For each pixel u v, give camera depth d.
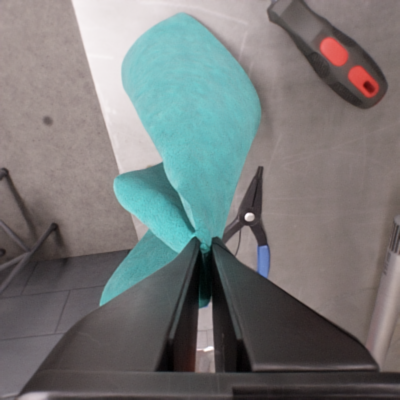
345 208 0.338
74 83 1.111
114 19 0.239
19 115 1.153
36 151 1.224
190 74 0.194
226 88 0.204
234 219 0.333
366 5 0.244
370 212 0.342
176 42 0.216
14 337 1.142
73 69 1.088
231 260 0.100
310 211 0.337
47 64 1.075
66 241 1.441
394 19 0.250
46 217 1.372
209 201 0.137
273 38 0.253
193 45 0.219
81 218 1.385
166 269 0.092
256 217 0.326
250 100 0.226
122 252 1.470
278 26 0.248
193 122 0.165
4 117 1.153
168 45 0.213
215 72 0.209
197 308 0.112
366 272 0.387
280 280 0.385
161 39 0.218
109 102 0.270
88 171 1.278
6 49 1.044
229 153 0.170
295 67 0.264
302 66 0.264
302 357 0.054
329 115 0.286
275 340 0.059
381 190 0.329
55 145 1.217
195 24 0.234
